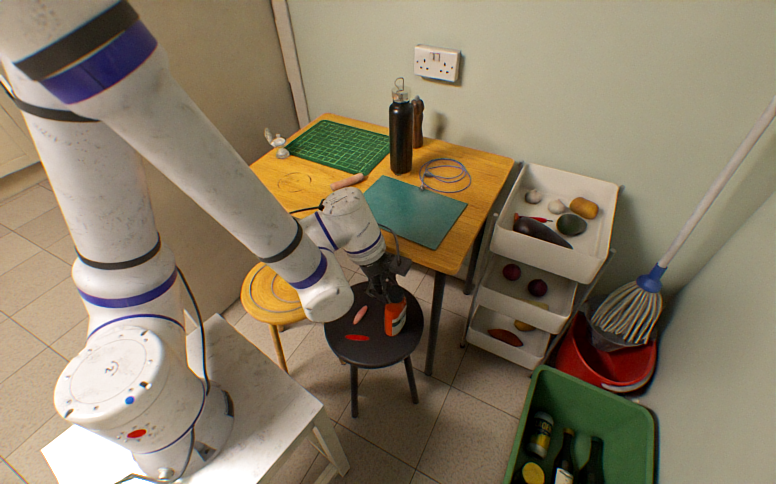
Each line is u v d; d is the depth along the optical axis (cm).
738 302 94.2
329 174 118.0
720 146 95.6
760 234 95.7
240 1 120.2
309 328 162.6
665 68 90.4
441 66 113.2
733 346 89.8
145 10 98.7
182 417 64.0
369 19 117.7
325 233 76.8
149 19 100.3
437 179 115.3
